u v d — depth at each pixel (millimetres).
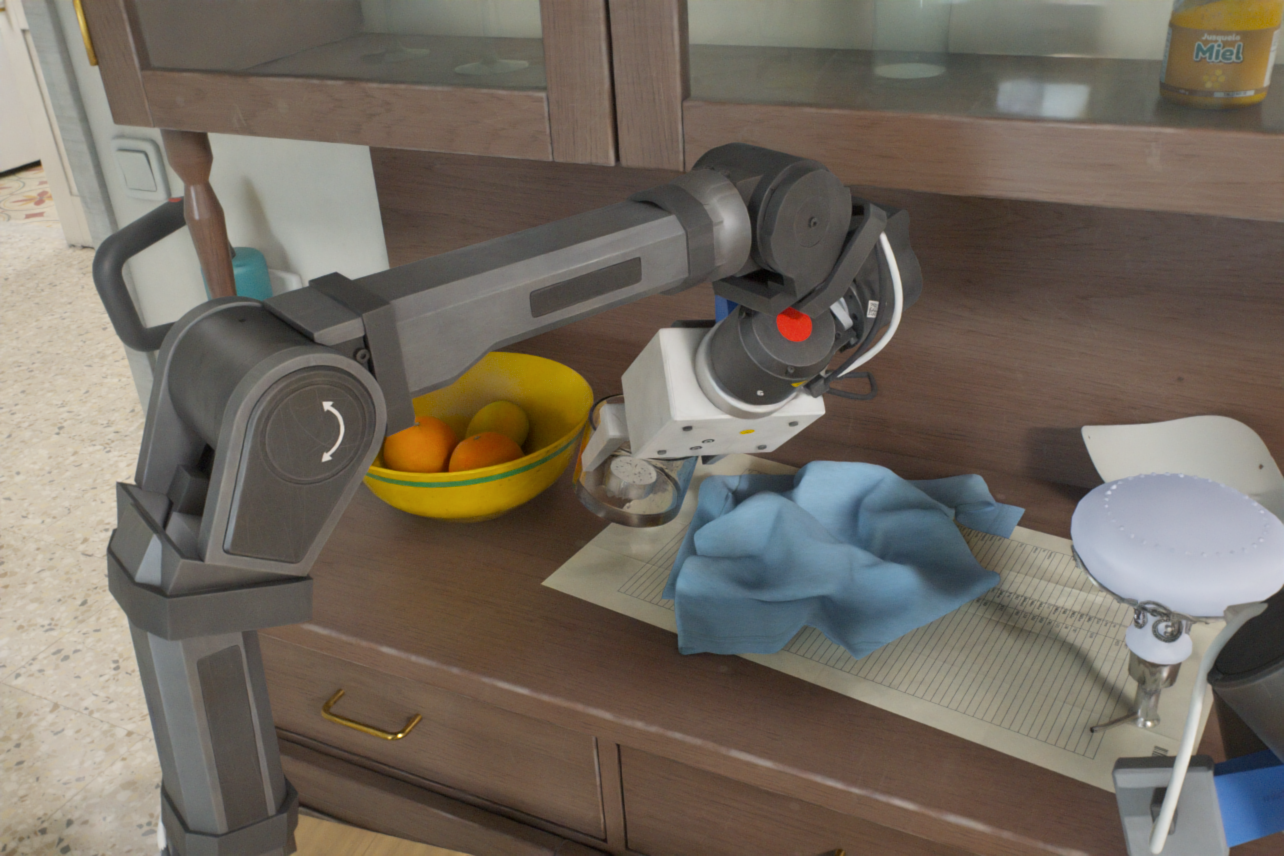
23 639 2461
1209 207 665
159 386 468
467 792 1104
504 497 1081
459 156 1290
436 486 1048
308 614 461
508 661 962
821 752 852
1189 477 814
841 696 903
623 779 989
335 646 1014
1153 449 1078
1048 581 1016
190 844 493
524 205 1282
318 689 1128
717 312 706
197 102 966
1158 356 1056
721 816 956
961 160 714
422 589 1056
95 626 2487
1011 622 969
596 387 1356
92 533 2815
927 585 974
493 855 1088
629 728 895
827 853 921
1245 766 445
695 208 549
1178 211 674
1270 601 425
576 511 1158
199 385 442
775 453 1237
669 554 1082
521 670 951
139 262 1648
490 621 1010
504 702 947
